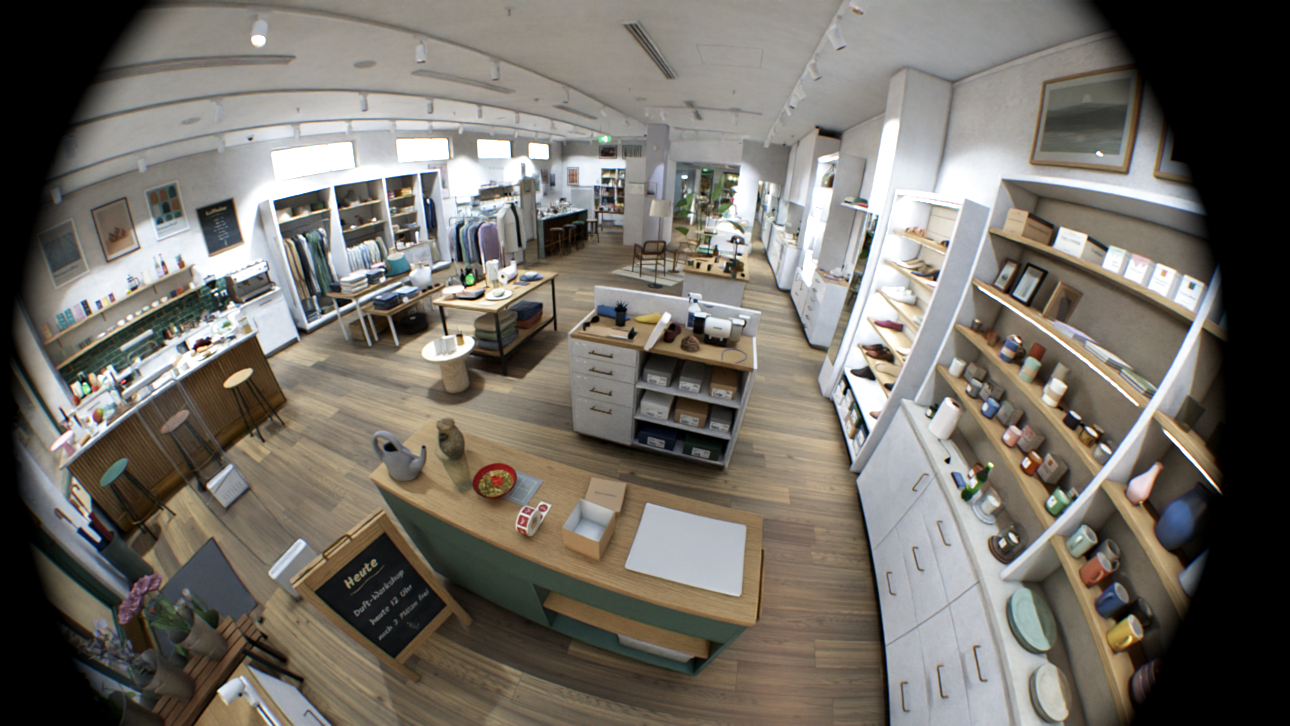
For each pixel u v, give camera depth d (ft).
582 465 8.257
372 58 6.057
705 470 8.204
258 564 4.814
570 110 17.628
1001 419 3.764
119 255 4.989
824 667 4.251
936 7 2.536
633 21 6.006
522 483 4.048
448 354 9.558
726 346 7.114
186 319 8.658
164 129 3.749
